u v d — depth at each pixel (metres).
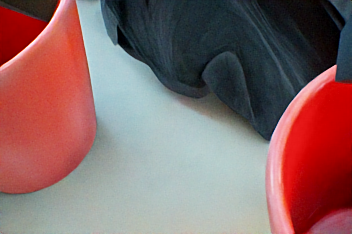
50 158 0.182
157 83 0.248
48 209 0.198
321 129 0.125
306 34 0.213
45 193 0.205
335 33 0.203
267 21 0.208
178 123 0.226
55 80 0.152
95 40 0.283
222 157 0.208
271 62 0.205
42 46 0.137
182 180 0.201
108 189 0.202
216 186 0.197
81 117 0.188
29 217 0.196
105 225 0.190
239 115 0.225
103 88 0.250
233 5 0.202
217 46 0.208
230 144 0.213
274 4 0.212
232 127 0.220
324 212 0.172
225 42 0.207
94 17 0.301
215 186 0.197
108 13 0.235
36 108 0.151
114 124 0.230
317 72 0.217
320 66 0.215
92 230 0.189
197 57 0.211
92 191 0.203
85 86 0.184
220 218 0.186
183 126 0.224
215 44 0.207
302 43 0.216
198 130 0.221
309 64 0.218
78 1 0.317
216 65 0.204
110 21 0.237
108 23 0.240
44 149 0.173
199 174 0.203
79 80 0.174
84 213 0.195
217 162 0.206
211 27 0.204
